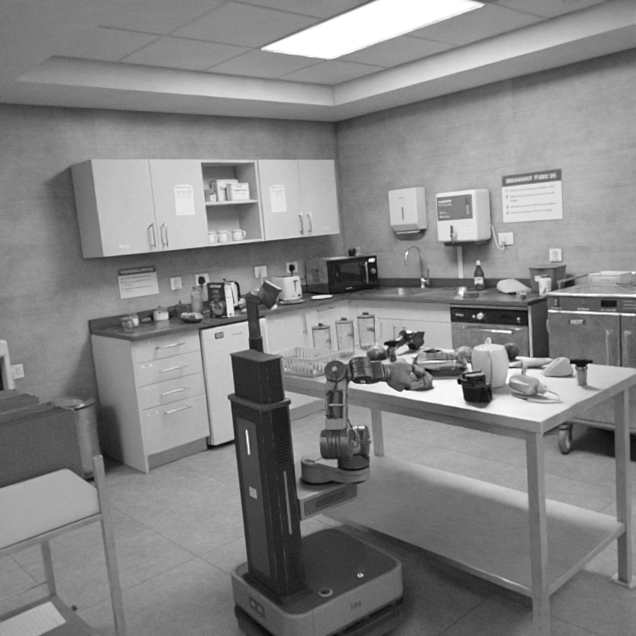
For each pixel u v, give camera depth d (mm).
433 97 5150
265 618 2231
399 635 2371
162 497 3812
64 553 3220
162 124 4825
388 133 5536
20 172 4176
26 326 4245
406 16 3505
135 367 4134
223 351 4541
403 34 3833
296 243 5739
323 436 1978
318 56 4186
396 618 2361
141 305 4780
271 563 2207
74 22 2714
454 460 4003
